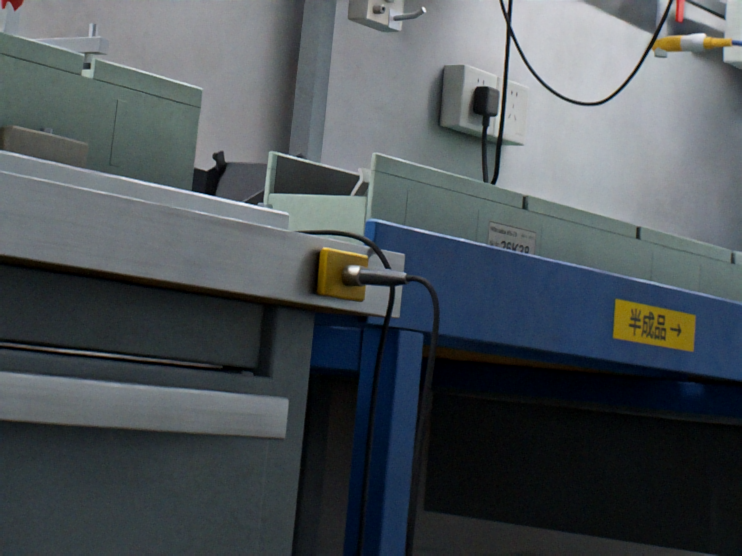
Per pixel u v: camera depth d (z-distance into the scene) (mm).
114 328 1052
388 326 1145
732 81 3332
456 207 1354
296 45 2346
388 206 1287
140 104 1095
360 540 1120
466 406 2147
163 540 1041
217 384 1082
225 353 1126
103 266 973
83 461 994
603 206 2946
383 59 2493
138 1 2121
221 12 2234
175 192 1059
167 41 2157
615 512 2007
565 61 2871
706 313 1578
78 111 1054
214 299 1120
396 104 2512
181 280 1020
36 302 1005
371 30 2474
